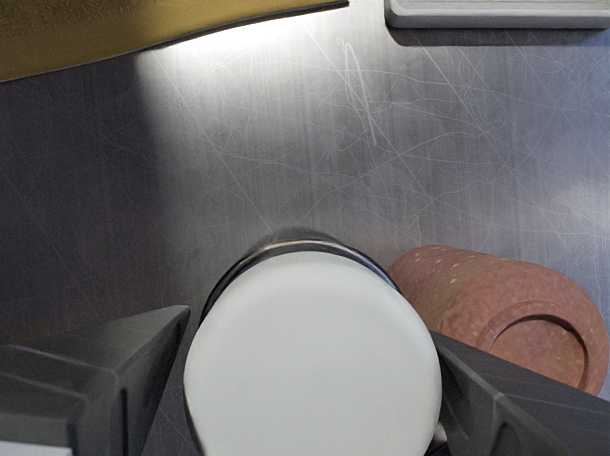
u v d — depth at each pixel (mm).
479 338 136
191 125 227
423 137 229
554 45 229
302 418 83
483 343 134
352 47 227
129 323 88
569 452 53
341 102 228
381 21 227
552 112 231
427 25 221
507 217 232
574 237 233
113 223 227
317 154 229
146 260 228
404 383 84
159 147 227
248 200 229
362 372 84
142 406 75
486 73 229
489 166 231
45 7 219
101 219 227
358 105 228
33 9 219
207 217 228
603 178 232
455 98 229
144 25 219
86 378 59
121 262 228
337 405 83
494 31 228
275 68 226
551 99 230
